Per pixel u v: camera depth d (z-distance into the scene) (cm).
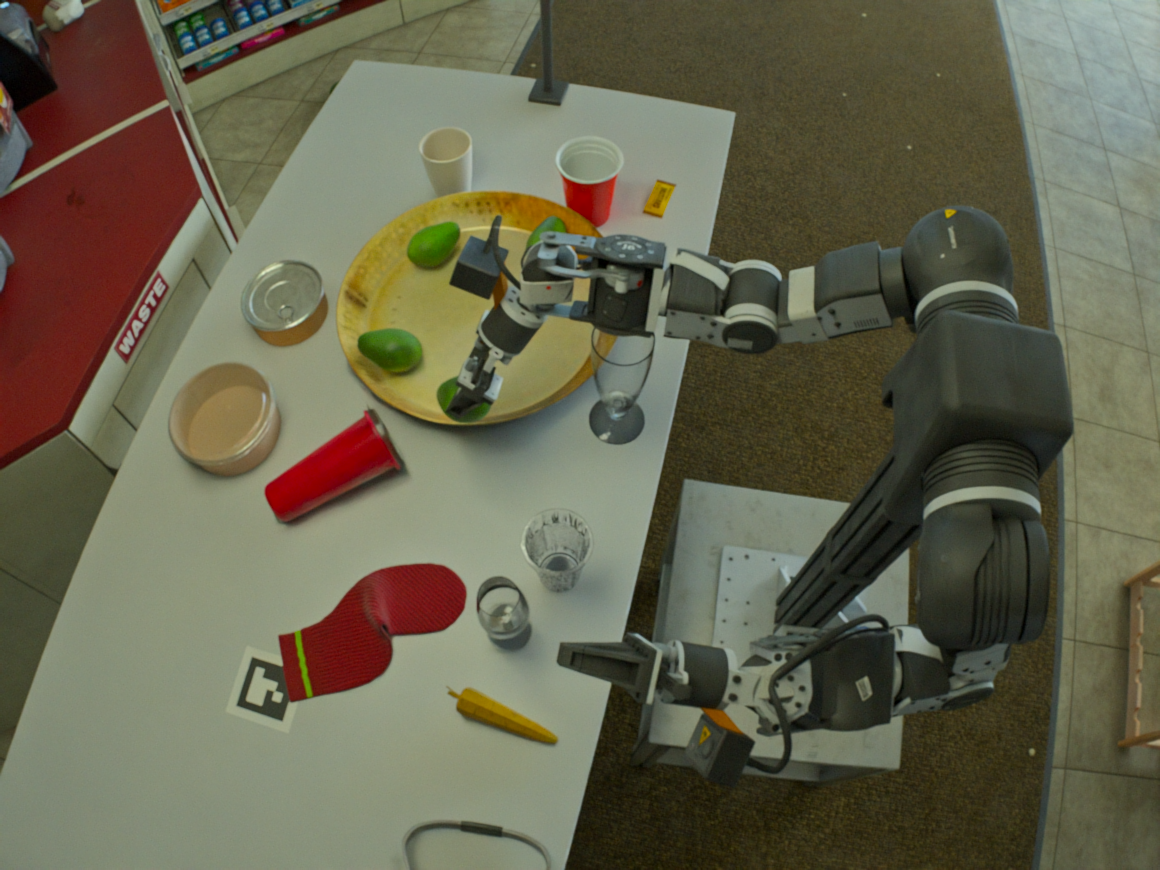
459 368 110.2
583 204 115.7
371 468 97.6
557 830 83.1
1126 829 148.1
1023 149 247.0
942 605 54.7
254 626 93.6
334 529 99.5
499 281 85.0
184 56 236.9
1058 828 149.8
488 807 84.3
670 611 128.1
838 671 69.9
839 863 149.4
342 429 106.0
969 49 273.7
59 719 86.9
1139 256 227.1
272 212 124.4
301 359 111.2
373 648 92.2
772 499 136.8
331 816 83.4
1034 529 55.0
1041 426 56.6
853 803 155.3
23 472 103.6
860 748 117.1
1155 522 183.8
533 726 86.8
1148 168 248.4
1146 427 197.2
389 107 135.7
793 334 81.2
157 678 90.1
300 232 122.2
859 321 77.0
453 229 115.7
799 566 130.2
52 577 126.6
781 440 194.9
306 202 125.2
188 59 238.5
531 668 91.7
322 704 89.4
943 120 251.8
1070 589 176.4
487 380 86.4
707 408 199.0
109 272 113.3
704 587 129.8
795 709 67.2
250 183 238.1
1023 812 151.7
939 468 60.6
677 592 129.5
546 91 135.0
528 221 120.6
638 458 104.0
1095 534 182.8
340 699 89.7
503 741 87.8
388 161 129.2
